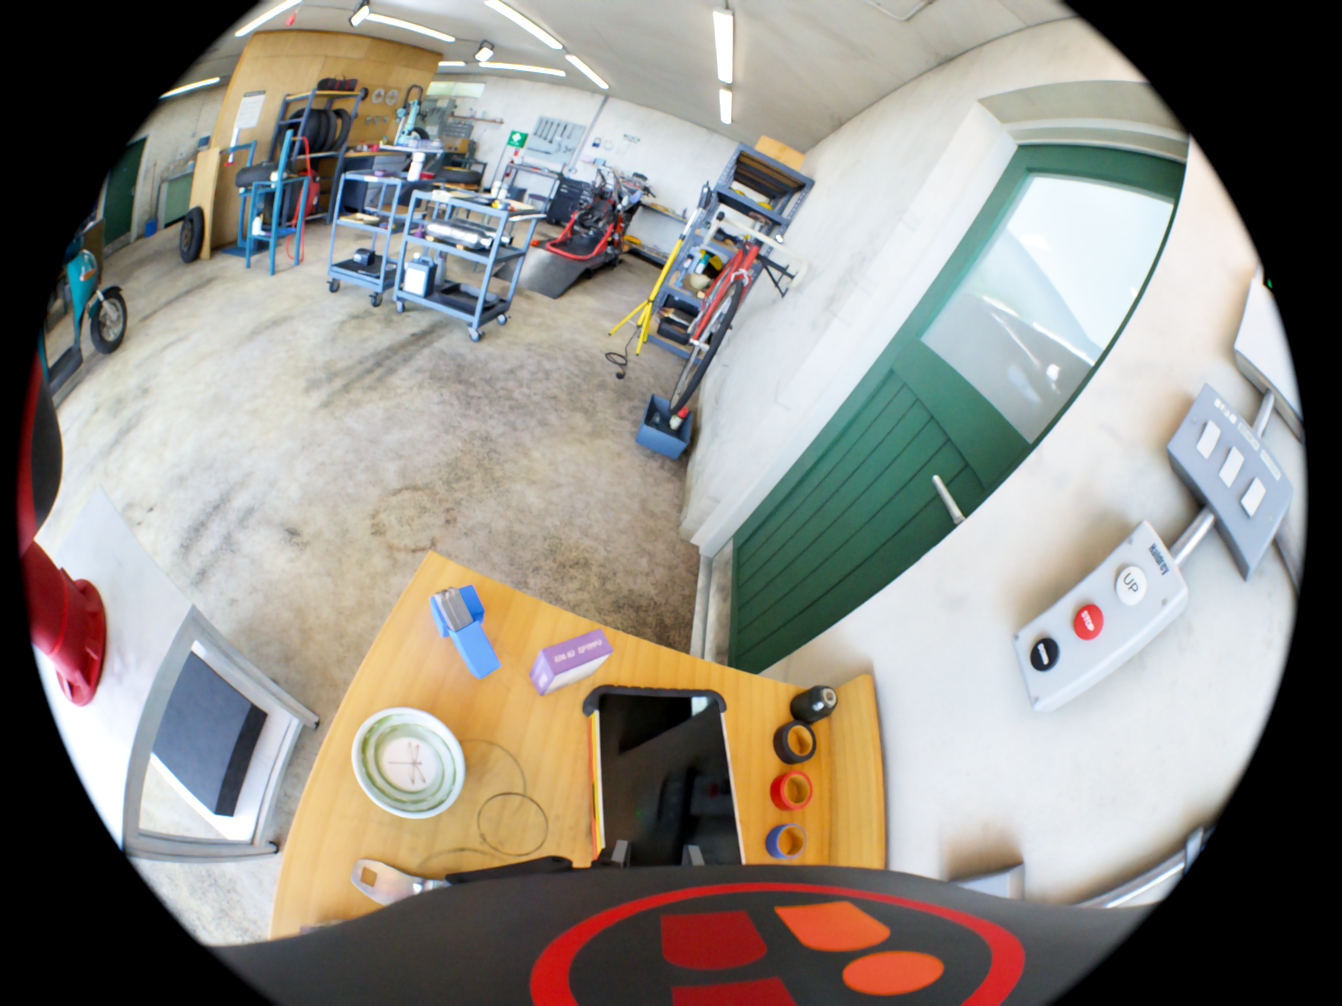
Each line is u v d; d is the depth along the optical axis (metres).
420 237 1.710
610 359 2.652
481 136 4.548
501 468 1.579
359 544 1.074
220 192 1.162
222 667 0.498
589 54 2.279
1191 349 0.104
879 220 0.951
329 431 1.274
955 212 0.717
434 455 1.463
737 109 2.904
